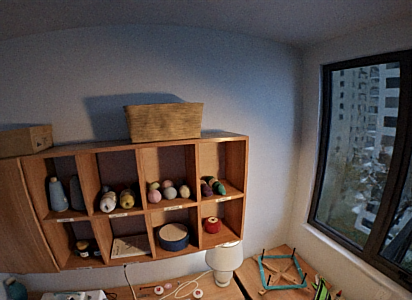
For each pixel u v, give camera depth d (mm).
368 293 682
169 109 704
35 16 493
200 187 879
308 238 1211
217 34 902
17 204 543
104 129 846
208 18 765
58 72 708
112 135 865
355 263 789
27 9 433
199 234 860
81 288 987
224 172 1098
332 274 961
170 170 992
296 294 934
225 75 972
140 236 956
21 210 553
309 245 1197
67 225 831
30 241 586
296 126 1211
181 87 916
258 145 1141
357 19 579
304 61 1097
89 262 746
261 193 1242
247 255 1362
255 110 1078
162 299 982
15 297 696
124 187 870
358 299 735
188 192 832
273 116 1129
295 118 1193
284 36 925
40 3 431
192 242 940
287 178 1293
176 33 839
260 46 993
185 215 1085
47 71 687
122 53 786
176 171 1004
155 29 803
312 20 688
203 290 1056
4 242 543
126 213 721
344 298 813
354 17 571
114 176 905
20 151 556
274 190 1276
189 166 901
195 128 764
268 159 1192
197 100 958
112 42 757
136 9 635
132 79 833
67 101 756
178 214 1069
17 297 705
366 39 645
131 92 847
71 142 805
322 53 938
